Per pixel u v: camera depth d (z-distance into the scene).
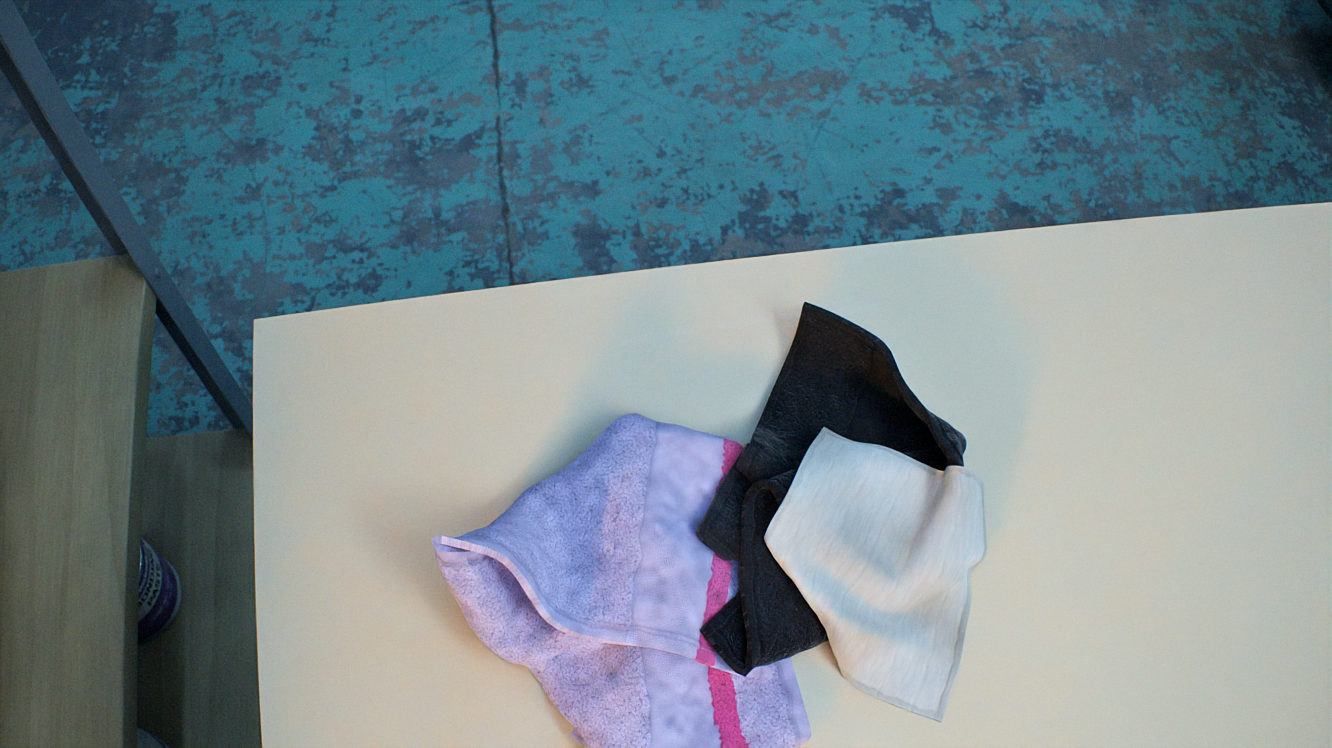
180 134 1.712
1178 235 0.776
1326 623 0.656
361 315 0.738
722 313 0.742
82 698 0.839
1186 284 0.759
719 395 0.718
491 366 0.724
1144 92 1.777
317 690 0.636
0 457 0.923
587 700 0.619
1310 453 0.706
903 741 0.629
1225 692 0.639
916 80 1.770
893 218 1.658
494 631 0.621
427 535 0.677
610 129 1.718
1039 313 0.746
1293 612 0.660
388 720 0.630
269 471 0.692
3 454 0.924
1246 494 0.693
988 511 0.687
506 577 0.624
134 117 1.728
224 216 1.647
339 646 0.647
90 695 0.840
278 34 1.799
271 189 1.667
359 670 0.642
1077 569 0.672
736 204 1.663
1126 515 0.687
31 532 0.895
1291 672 0.643
